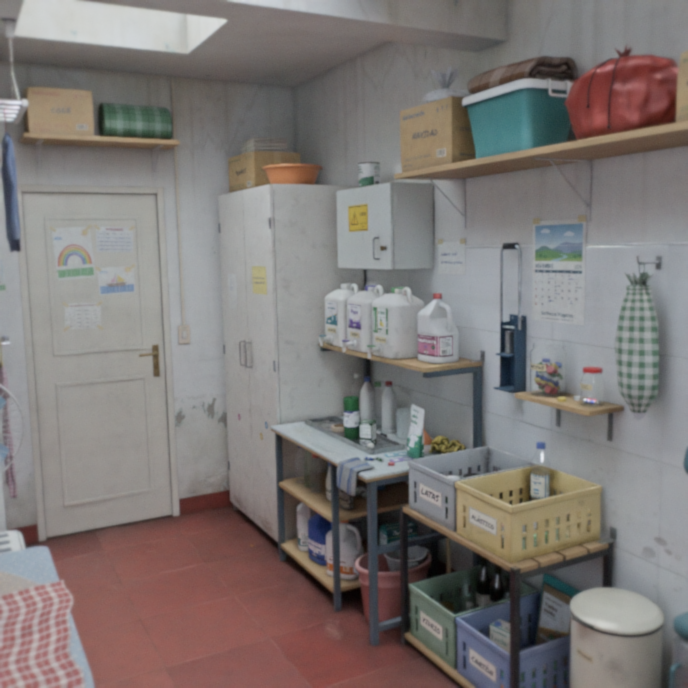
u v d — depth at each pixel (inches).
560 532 102.61
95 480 176.63
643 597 98.33
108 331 174.75
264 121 186.93
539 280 115.63
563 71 103.38
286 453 158.50
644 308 93.44
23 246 163.76
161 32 152.15
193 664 119.30
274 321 154.37
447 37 115.69
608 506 106.70
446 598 126.00
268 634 128.11
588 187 105.61
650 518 100.27
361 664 118.33
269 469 162.84
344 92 166.67
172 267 179.54
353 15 105.32
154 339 180.02
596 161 104.22
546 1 110.36
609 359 104.51
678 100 79.41
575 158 102.59
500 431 126.85
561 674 105.39
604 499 107.27
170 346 181.31
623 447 103.47
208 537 171.84
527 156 99.09
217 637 127.46
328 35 144.03
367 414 154.54
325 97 174.94
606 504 107.00
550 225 112.65
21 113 130.45
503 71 104.54
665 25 92.86
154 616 135.20
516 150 103.45
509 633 108.25
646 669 92.25
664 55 93.30
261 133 186.86
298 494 147.67
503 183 121.80
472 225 129.78
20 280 164.13
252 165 167.01
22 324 165.04
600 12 101.66
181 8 99.26
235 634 128.34
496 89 103.81
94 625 132.39
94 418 175.15
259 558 159.63
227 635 128.06
